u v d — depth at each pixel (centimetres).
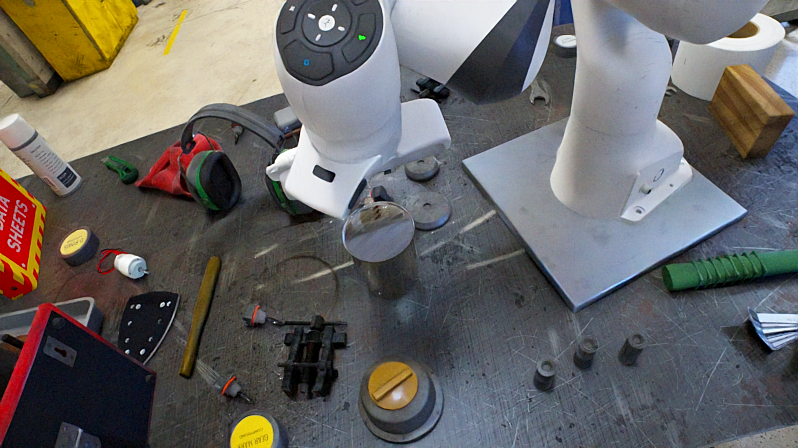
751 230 56.0
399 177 75.4
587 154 55.0
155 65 337.7
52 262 79.5
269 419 49.4
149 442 53.3
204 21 377.3
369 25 25.0
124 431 49.6
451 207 69.1
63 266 78.1
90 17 337.9
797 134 65.0
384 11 25.4
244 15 364.4
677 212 58.3
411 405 45.6
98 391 47.3
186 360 58.3
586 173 57.0
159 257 74.4
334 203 38.9
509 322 55.3
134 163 95.1
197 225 77.6
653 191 60.2
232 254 71.5
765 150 62.1
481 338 54.7
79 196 91.8
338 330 59.2
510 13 28.0
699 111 72.4
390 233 53.3
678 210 58.5
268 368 57.4
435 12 29.2
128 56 365.7
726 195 58.4
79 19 323.8
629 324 51.8
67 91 347.9
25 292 75.0
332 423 51.3
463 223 66.7
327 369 53.7
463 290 59.5
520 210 63.9
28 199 86.1
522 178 67.7
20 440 36.3
